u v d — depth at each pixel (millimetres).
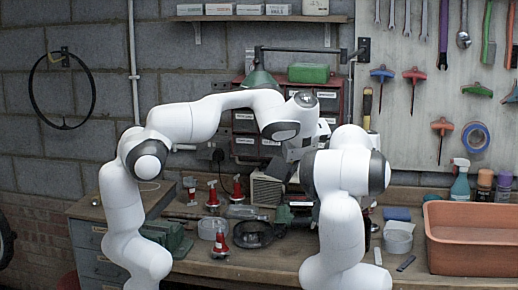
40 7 2291
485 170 2002
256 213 2103
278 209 2020
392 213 2068
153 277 1447
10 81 2454
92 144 2450
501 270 1591
